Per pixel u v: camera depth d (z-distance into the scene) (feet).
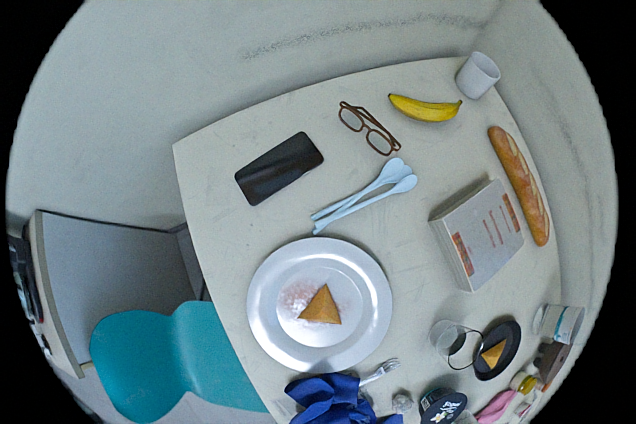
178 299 3.075
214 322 2.130
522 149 1.331
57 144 0.783
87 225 1.758
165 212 2.784
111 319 1.329
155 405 1.374
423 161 1.339
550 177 1.220
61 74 0.445
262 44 1.068
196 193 1.359
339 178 1.339
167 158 1.715
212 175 1.373
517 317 1.129
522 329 1.104
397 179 1.314
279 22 0.952
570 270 1.052
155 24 0.634
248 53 1.095
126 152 1.348
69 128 0.781
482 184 1.287
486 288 1.191
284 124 1.407
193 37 0.826
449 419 0.862
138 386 1.327
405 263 1.249
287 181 1.317
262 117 1.422
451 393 0.929
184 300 3.220
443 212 1.249
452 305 1.191
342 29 1.126
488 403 0.999
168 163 1.791
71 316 1.077
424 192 1.308
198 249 1.303
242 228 1.314
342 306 1.207
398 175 1.320
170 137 1.488
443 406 0.893
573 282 0.990
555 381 0.717
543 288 1.142
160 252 3.115
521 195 1.206
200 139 1.418
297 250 1.221
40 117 0.496
